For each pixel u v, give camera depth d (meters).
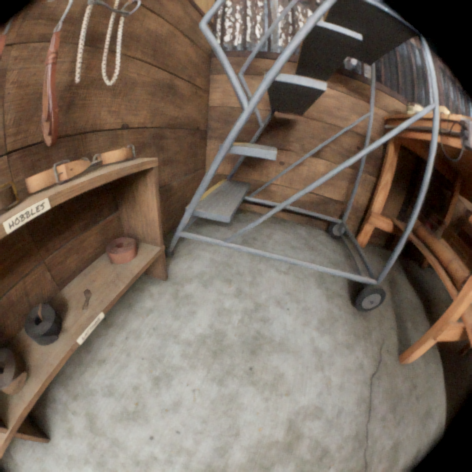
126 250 0.529
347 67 0.532
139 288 0.673
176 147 0.829
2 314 0.227
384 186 0.750
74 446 0.177
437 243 0.404
